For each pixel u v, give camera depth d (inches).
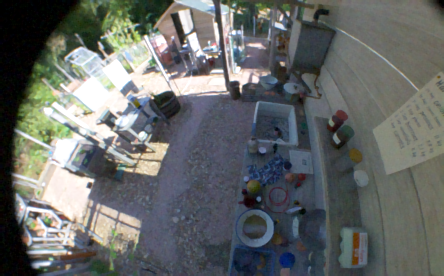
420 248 6.68
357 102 19.11
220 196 67.64
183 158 76.66
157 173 72.16
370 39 12.79
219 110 96.88
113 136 85.18
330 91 29.19
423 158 7.94
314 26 22.11
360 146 18.80
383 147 13.51
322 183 32.20
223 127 88.56
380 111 13.99
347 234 13.72
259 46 175.79
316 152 37.90
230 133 86.02
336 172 19.82
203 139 84.10
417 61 6.89
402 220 9.63
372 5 9.64
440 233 5.22
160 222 59.06
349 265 11.59
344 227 14.81
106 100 114.87
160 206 62.87
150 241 53.84
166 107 81.82
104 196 61.68
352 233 13.21
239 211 32.97
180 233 58.27
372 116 15.71
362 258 11.69
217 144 81.99
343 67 22.14
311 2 33.98
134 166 73.49
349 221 16.34
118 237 51.71
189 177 71.57
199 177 72.37
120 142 81.16
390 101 11.94
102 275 28.26
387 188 12.63
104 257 45.00
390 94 11.75
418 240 7.15
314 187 36.39
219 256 54.36
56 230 33.83
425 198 7.41
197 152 79.57
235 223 31.58
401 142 10.73
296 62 33.47
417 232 7.50
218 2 41.70
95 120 97.33
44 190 52.16
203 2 106.68
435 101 6.08
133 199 63.18
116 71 47.64
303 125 45.23
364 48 14.69
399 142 11.02
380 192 13.73
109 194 62.35
